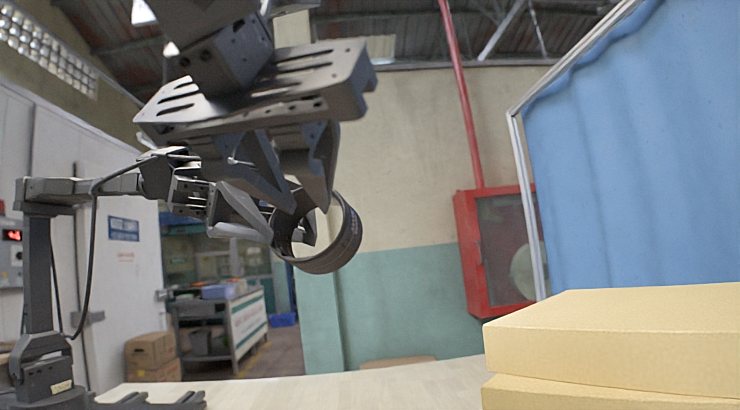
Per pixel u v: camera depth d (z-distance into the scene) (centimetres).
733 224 42.8
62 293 188.5
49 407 47.0
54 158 193.4
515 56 706.8
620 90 63.3
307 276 193.3
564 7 602.4
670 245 55.9
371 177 206.0
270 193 26.7
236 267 793.4
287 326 685.2
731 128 41.9
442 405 68.7
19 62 405.1
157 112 21.8
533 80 216.7
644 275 64.0
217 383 95.2
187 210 33.3
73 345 189.9
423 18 612.9
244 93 19.1
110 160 254.1
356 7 578.5
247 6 16.6
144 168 45.6
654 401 21.6
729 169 42.8
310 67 18.8
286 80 18.4
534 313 35.9
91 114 570.4
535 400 27.3
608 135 69.4
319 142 24.4
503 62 216.3
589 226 80.9
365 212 203.4
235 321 415.7
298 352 478.7
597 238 78.6
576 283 85.6
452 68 215.9
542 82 84.9
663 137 56.0
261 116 19.8
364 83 18.4
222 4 15.1
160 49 603.6
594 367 26.2
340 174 205.7
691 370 20.8
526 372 30.8
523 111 104.6
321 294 192.3
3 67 378.0
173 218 783.3
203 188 33.7
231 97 19.3
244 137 26.2
